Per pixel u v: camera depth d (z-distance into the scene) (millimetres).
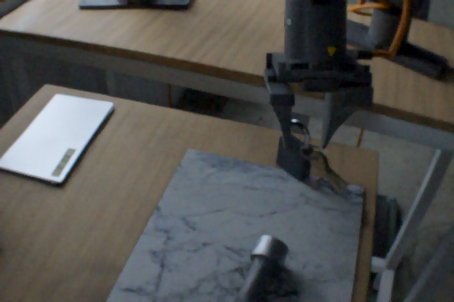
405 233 1039
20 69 769
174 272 389
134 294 369
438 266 666
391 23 588
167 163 501
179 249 409
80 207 446
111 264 394
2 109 837
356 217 440
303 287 377
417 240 1380
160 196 462
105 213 442
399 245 1072
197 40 645
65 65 1036
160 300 366
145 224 433
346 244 414
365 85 368
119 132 541
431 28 721
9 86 782
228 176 484
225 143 529
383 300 1067
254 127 553
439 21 2801
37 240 410
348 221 436
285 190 469
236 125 556
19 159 491
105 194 462
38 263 389
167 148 520
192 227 429
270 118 1879
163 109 579
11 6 845
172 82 635
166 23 689
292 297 370
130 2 731
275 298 369
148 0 737
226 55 611
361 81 354
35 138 520
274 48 631
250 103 1960
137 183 476
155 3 728
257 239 419
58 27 684
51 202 450
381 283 1119
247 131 547
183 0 739
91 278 381
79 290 370
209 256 403
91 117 554
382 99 539
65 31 672
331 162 506
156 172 489
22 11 745
